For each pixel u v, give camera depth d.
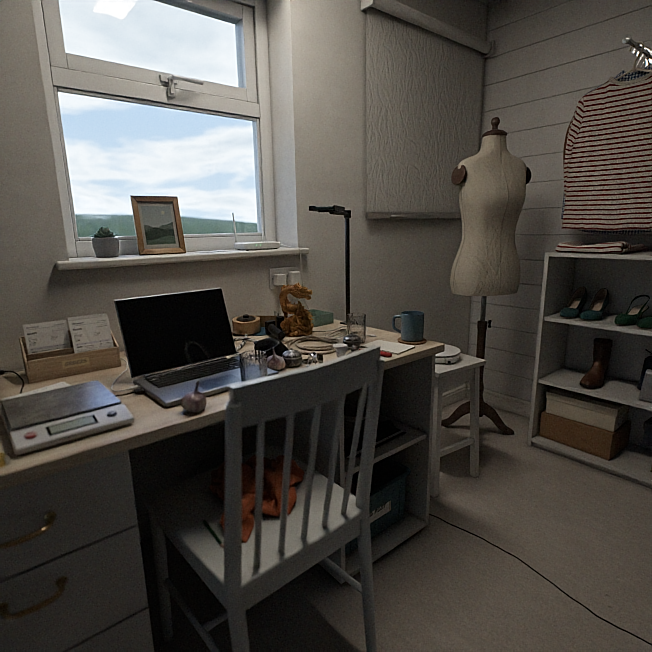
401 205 2.253
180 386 1.108
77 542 0.866
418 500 1.694
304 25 1.760
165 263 1.564
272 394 0.789
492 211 2.031
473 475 2.039
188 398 0.974
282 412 0.809
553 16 2.230
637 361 2.143
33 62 1.238
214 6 1.699
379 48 1.999
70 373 1.254
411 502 1.725
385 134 2.104
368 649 1.170
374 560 1.513
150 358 1.203
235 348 1.369
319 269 2.011
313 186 1.915
